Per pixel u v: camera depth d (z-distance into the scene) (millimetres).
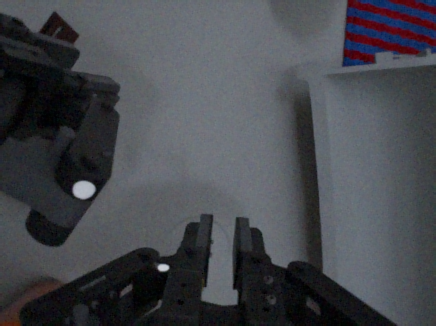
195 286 112
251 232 175
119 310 121
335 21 351
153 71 327
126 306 132
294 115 348
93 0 316
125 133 326
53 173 80
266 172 346
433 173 320
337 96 323
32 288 298
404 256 353
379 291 364
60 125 124
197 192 338
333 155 312
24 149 79
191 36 331
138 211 331
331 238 314
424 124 322
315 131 308
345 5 352
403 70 307
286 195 350
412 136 335
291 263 140
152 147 330
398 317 362
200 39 332
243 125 341
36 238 81
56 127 125
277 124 346
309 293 125
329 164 308
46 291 290
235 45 337
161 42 327
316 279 130
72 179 77
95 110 113
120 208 328
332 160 310
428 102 315
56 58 157
